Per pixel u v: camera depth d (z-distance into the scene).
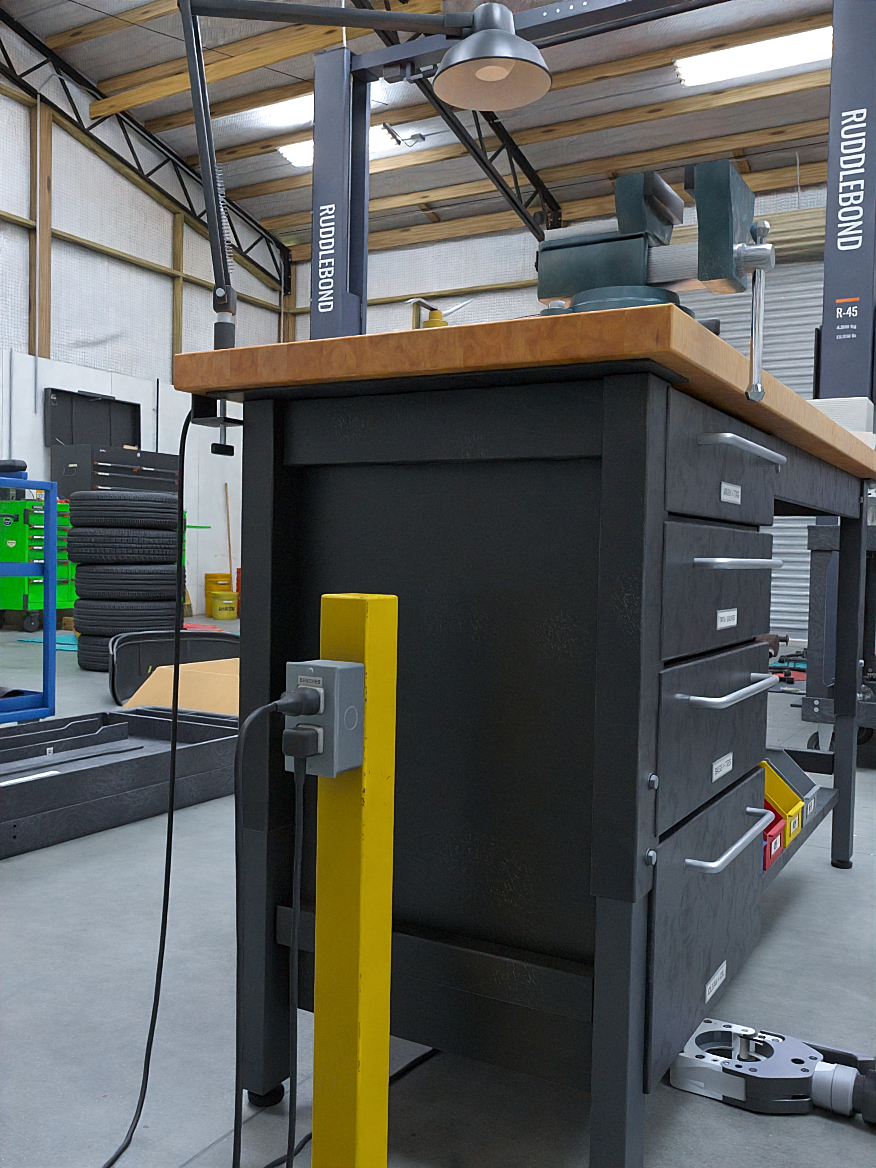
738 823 1.434
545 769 1.176
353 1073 1.072
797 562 9.478
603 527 1.078
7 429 9.022
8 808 2.381
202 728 3.242
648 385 1.052
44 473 9.375
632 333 0.981
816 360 5.192
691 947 1.249
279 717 1.321
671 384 1.113
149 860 2.391
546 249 1.097
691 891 1.241
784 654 7.990
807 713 3.629
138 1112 1.283
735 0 7.756
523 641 1.187
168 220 10.763
